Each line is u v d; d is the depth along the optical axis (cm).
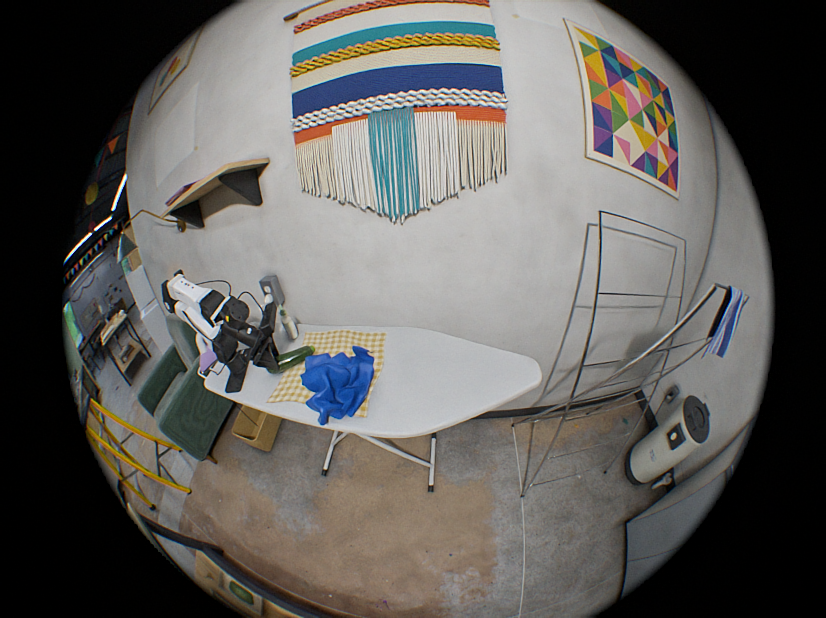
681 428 38.5
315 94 39.6
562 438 106.5
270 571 33.6
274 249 73.1
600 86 26.8
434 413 47.5
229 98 34.2
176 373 103.0
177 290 37.1
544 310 79.2
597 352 90.6
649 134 29.5
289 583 30.8
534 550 52.0
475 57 31.5
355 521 76.8
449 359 61.1
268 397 50.2
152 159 36.2
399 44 29.6
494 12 17.9
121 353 118.9
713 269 40.1
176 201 40.2
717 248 33.6
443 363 60.0
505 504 80.6
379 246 70.7
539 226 61.4
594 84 27.3
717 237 31.7
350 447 116.2
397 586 43.4
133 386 106.6
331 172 54.8
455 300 80.2
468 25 23.4
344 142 49.6
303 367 60.0
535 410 122.4
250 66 27.2
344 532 70.2
